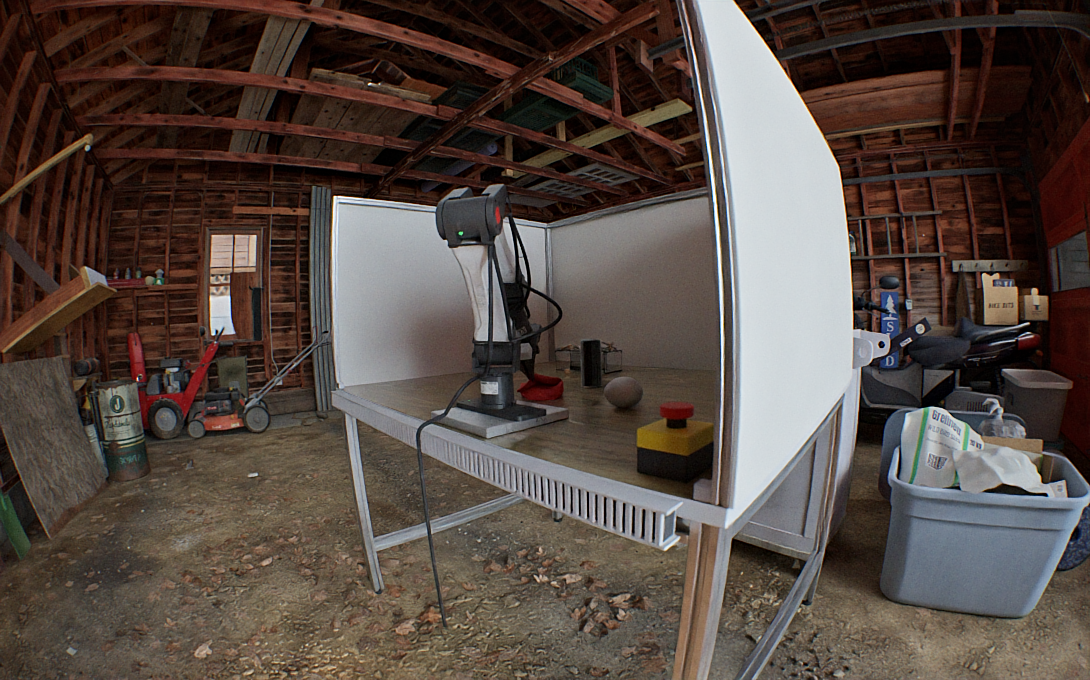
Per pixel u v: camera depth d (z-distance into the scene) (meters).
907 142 3.101
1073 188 1.195
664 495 0.413
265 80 2.121
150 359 3.284
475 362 0.771
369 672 0.882
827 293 0.681
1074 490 0.533
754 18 1.392
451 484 2.413
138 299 3.161
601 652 1.011
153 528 1.392
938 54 2.086
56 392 1.375
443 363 1.530
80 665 0.426
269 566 1.342
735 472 0.356
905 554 0.901
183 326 3.563
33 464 0.969
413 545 1.663
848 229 3.793
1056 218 1.606
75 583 0.750
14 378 0.961
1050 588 0.546
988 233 2.588
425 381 1.356
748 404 0.365
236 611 1.012
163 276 3.364
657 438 0.459
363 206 1.291
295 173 4.368
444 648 1.026
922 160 3.018
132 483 1.837
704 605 0.388
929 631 0.724
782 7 1.298
